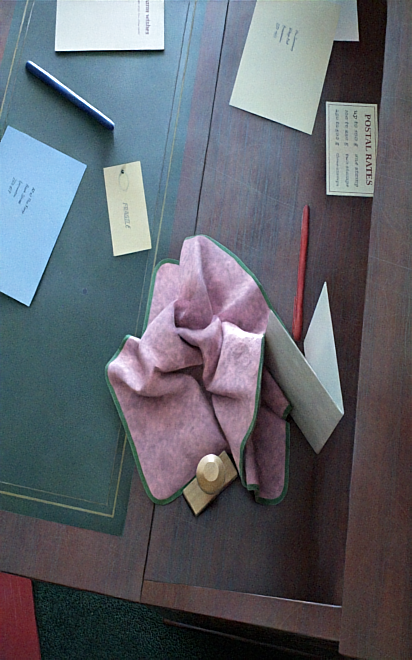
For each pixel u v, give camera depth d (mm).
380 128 566
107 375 793
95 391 798
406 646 465
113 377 789
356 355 812
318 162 876
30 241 843
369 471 495
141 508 765
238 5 935
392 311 526
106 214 855
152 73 906
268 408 781
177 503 766
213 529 760
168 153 877
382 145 562
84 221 852
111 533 757
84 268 836
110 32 919
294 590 744
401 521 486
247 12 932
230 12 932
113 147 878
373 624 469
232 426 748
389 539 483
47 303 824
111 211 855
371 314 525
